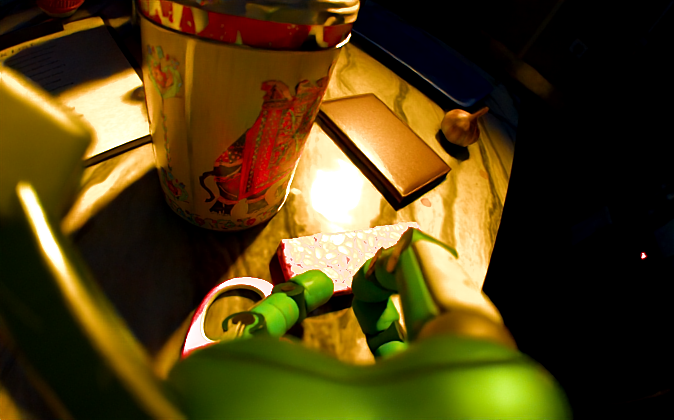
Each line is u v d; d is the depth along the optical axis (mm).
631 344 550
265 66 97
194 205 164
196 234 182
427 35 700
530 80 1310
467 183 322
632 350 534
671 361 392
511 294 1497
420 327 53
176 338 142
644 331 531
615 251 850
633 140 1096
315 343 167
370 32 528
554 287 1094
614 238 893
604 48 975
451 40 1453
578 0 927
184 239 177
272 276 183
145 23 87
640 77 918
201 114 110
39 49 220
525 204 1734
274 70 100
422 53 560
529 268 1394
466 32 1367
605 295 776
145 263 158
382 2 1531
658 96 894
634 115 1033
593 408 542
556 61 1174
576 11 965
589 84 1123
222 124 115
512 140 462
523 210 1765
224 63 92
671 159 977
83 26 267
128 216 170
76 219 154
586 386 609
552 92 1268
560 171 1475
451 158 341
